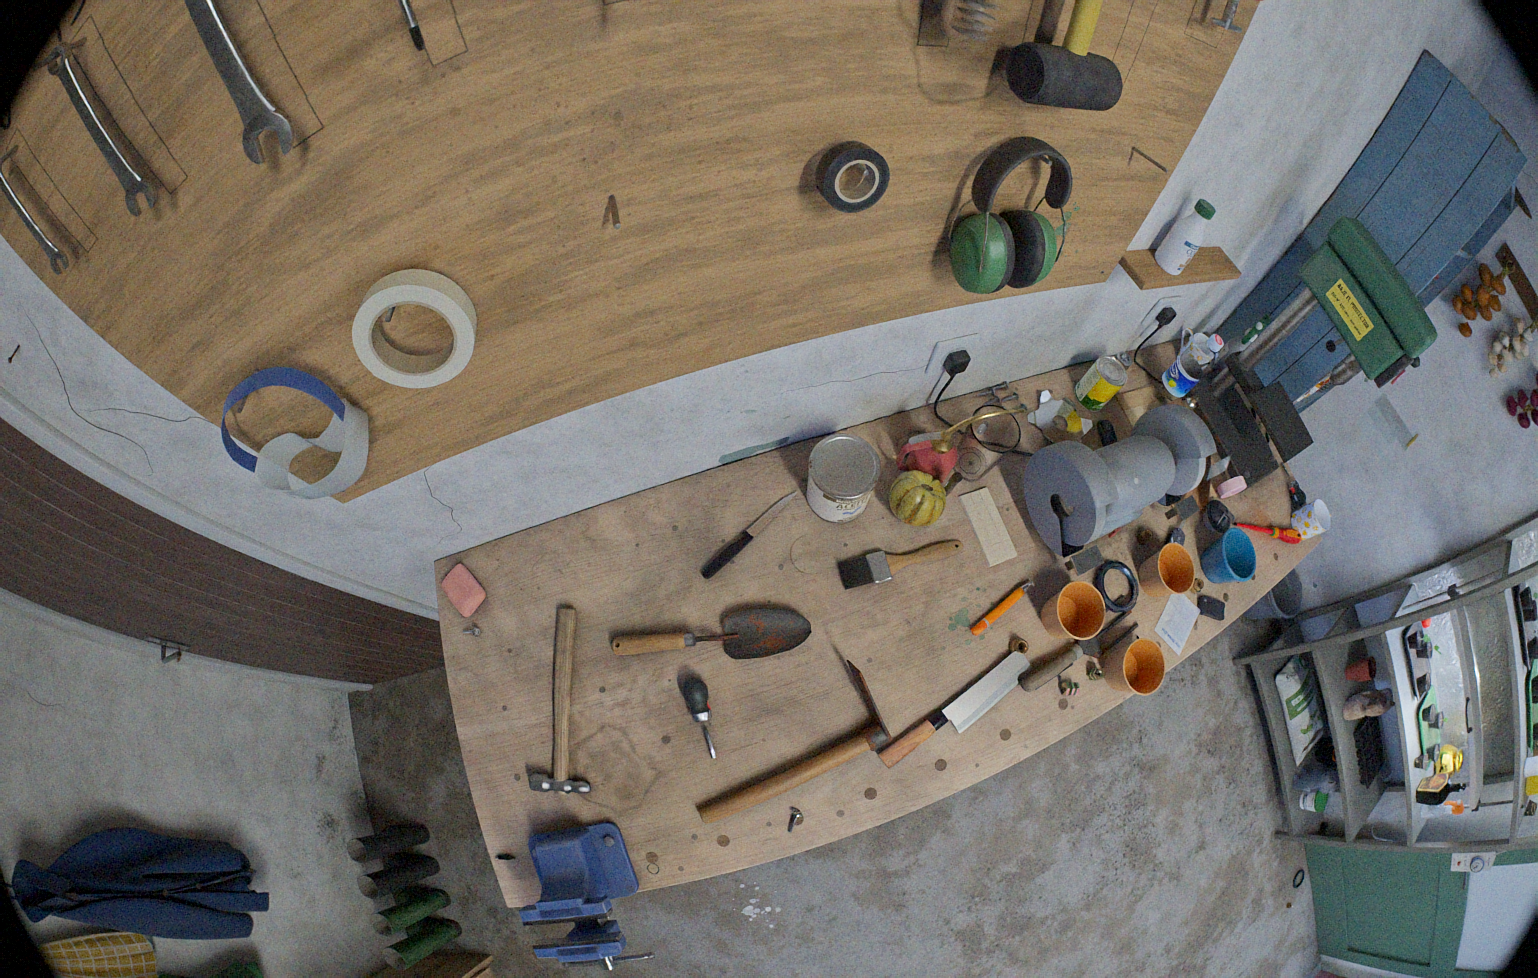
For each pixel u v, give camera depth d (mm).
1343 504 1156
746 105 311
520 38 205
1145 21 249
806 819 673
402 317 362
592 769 701
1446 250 277
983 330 750
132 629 509
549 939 505
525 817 665
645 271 437
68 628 334
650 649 747
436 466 598
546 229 354
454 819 1388
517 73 227
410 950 927
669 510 860
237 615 697
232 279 226
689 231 411
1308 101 311
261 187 187
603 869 627
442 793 1422
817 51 279
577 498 825
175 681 716
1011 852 1345
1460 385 529
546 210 337
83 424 186
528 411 555
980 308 690
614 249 400
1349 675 1002
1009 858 1338
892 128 360
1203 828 1282
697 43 252
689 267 451
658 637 750
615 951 491
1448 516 654
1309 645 1116
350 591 789
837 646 772
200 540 462
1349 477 1108
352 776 1370
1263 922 1029
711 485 876
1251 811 1269
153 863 323
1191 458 681
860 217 453
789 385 733
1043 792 1418
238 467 405
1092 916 1212
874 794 684
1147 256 629
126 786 385
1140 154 405
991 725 716
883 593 802
